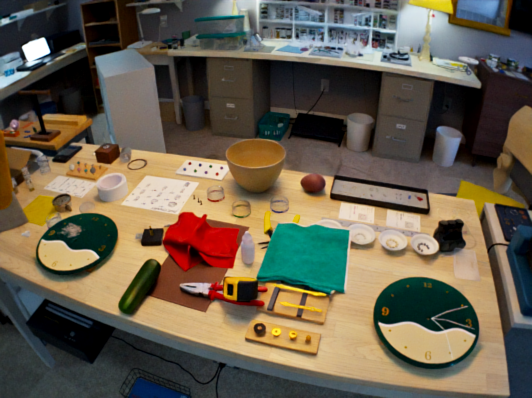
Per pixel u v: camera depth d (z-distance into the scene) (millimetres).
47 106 3375
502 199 1539
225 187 1200
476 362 660
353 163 2806
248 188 1139
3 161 923
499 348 679
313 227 997
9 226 1022
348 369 681
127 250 965
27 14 2901
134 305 788
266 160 1227
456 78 2317
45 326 1181
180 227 1017
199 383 1414
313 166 2773
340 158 2868
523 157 1458
